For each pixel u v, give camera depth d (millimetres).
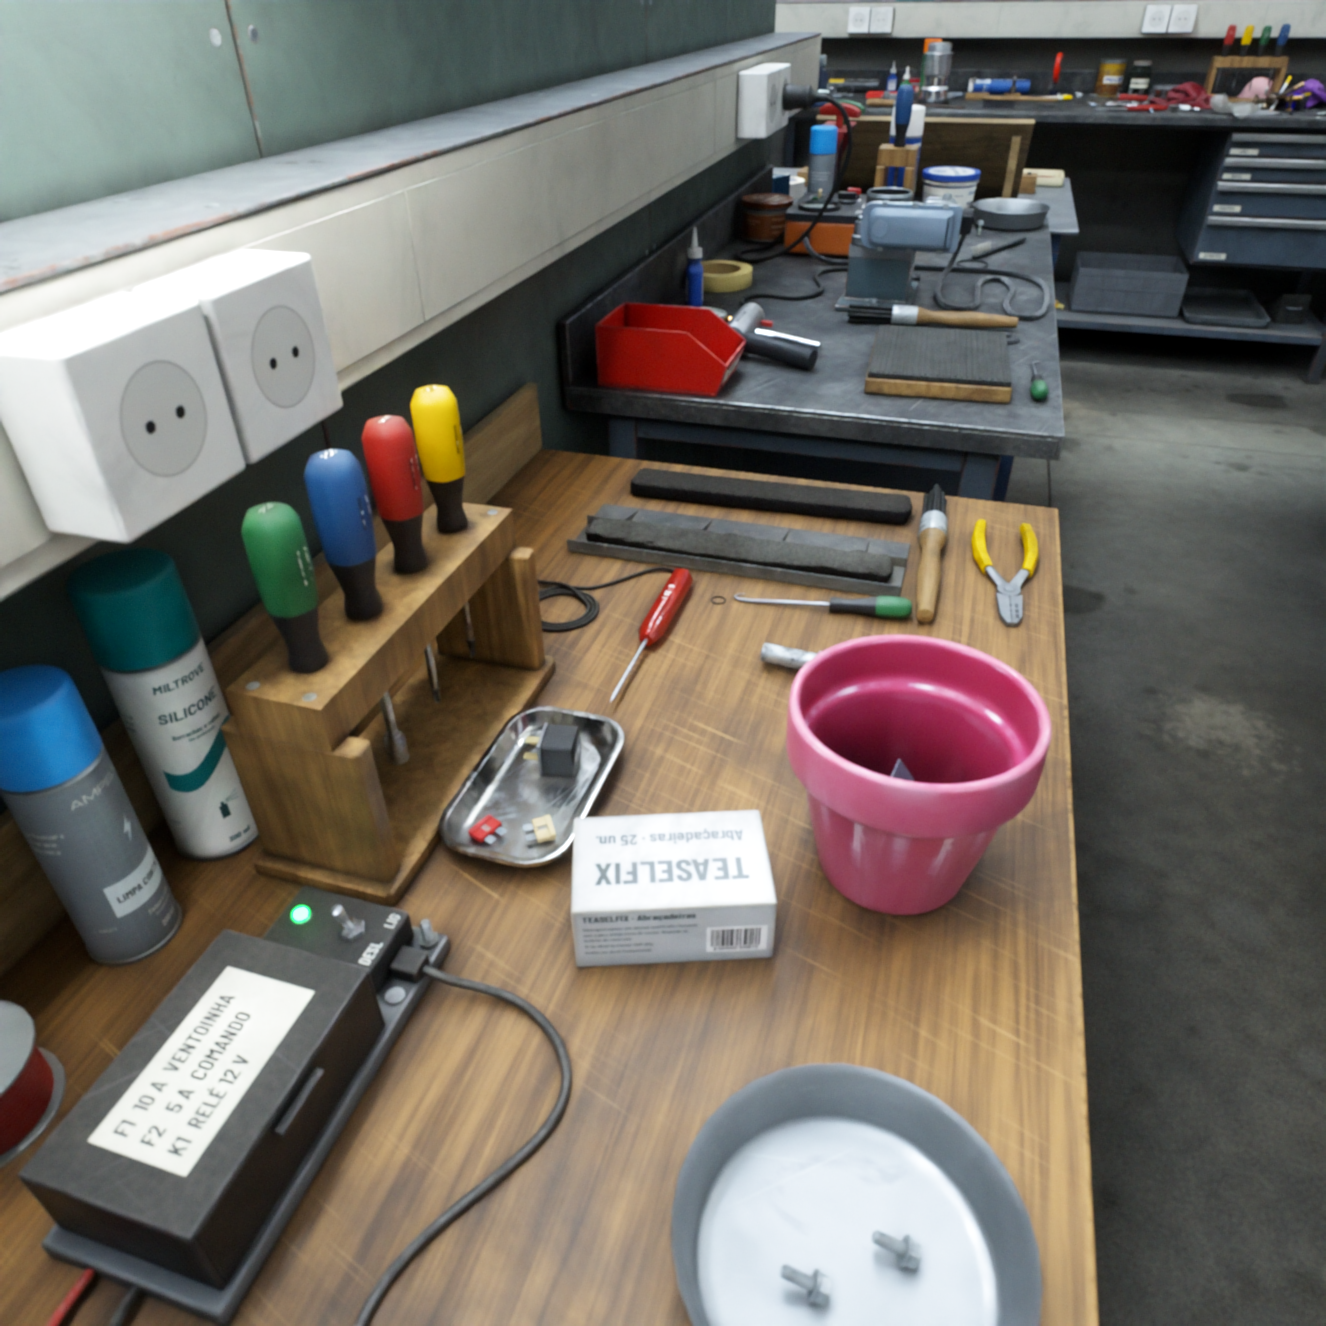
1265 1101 1369
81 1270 421
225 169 618
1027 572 879
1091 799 1871
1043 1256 420
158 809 639
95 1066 500
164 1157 401
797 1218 431
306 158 651
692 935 533
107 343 392
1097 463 3138
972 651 574
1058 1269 416
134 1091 425
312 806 560
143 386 413
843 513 980
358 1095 479
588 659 791
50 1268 421
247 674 535
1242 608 2419
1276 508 2861
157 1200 387
